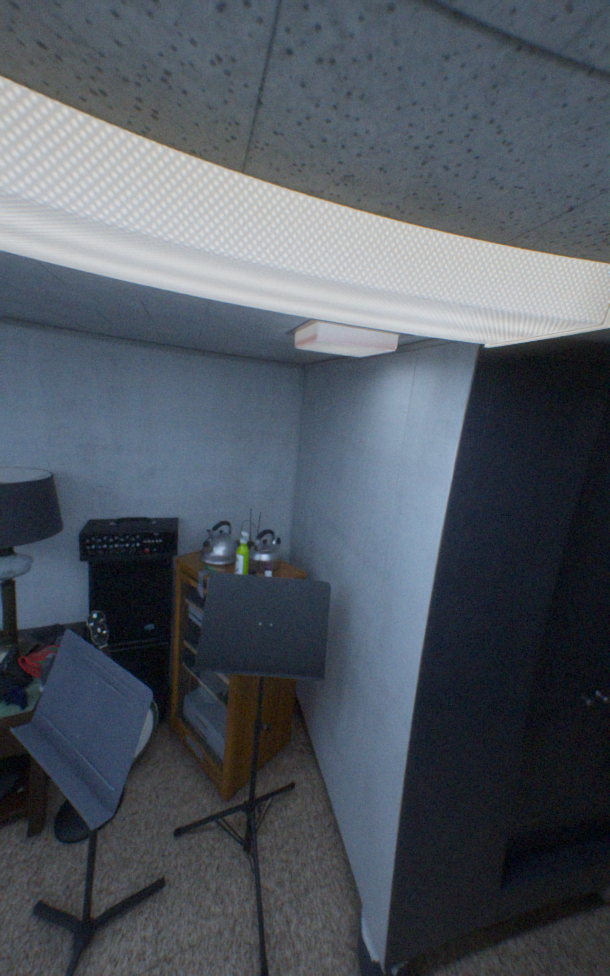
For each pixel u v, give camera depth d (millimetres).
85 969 1505
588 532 1331
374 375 1471
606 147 327
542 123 302
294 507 2537
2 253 794
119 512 2217
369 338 1056
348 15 237
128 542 2008
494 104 286
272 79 279
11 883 1700
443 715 1261
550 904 1657
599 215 421
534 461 1109
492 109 290
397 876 1360
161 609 2180
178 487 2280
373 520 1462
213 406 2223
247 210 384
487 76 266
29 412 1977
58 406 2004
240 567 1747
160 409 2143
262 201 386
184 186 365
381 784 1411
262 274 428
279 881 1707
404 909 1403
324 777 1948
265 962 1493
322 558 2005
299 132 321
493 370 988
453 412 1036
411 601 1217
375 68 264
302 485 2367
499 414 1029
